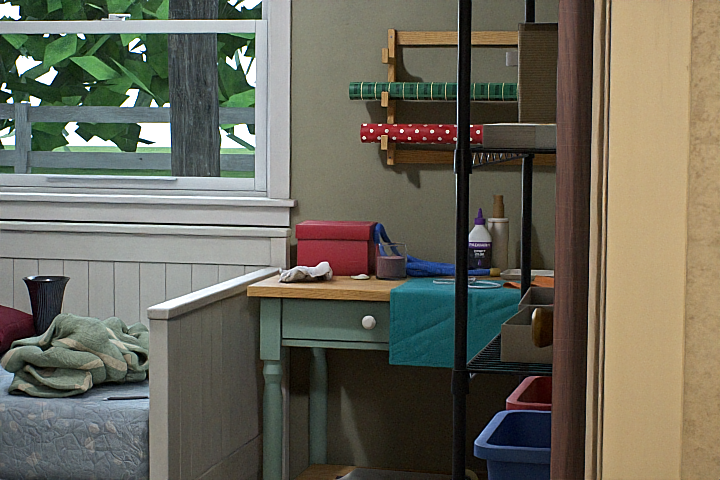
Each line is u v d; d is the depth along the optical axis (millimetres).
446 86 4327
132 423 3623
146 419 3621
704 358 1246
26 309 4669
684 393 1252
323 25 4487
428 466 4517
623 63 1230
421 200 4464
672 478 1243
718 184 1234
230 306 4032
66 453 3663
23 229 4632
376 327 3969
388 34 4416
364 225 4234
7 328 4329
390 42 4416
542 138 2405
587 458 1294
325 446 4514
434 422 4504
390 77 4424
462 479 2390
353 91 4380
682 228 1227
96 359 3794
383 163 4479
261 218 4557
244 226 4582
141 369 3873
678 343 1234
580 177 1362
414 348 3910
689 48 1216
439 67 4424
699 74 1231
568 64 1356
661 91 1223
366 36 4462
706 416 1249
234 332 4070
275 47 4509
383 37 4452
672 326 1234
